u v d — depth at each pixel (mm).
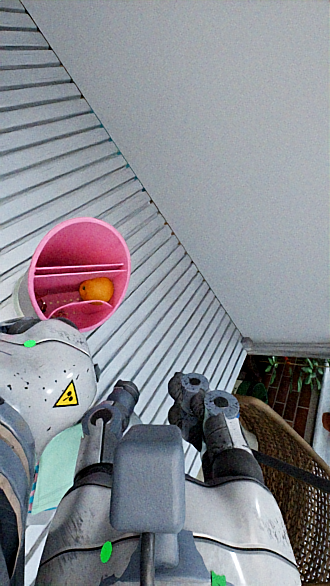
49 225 443
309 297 541
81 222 252
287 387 1626
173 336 580
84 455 129
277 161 404
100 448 130
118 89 475
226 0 317
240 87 368
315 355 611
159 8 360
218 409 141
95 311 389
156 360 535
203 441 153
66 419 92
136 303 526
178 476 52
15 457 58
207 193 514
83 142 508
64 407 91
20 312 376
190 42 366
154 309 558
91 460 124
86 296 326
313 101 333
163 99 440
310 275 505
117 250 311
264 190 446
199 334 642
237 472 107
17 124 425
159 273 586
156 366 544
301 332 623
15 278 382
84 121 519
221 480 105
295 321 610
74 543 87
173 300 601
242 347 775
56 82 497
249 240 532
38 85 472
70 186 471
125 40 413
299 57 314
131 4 376
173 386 168
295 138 371
